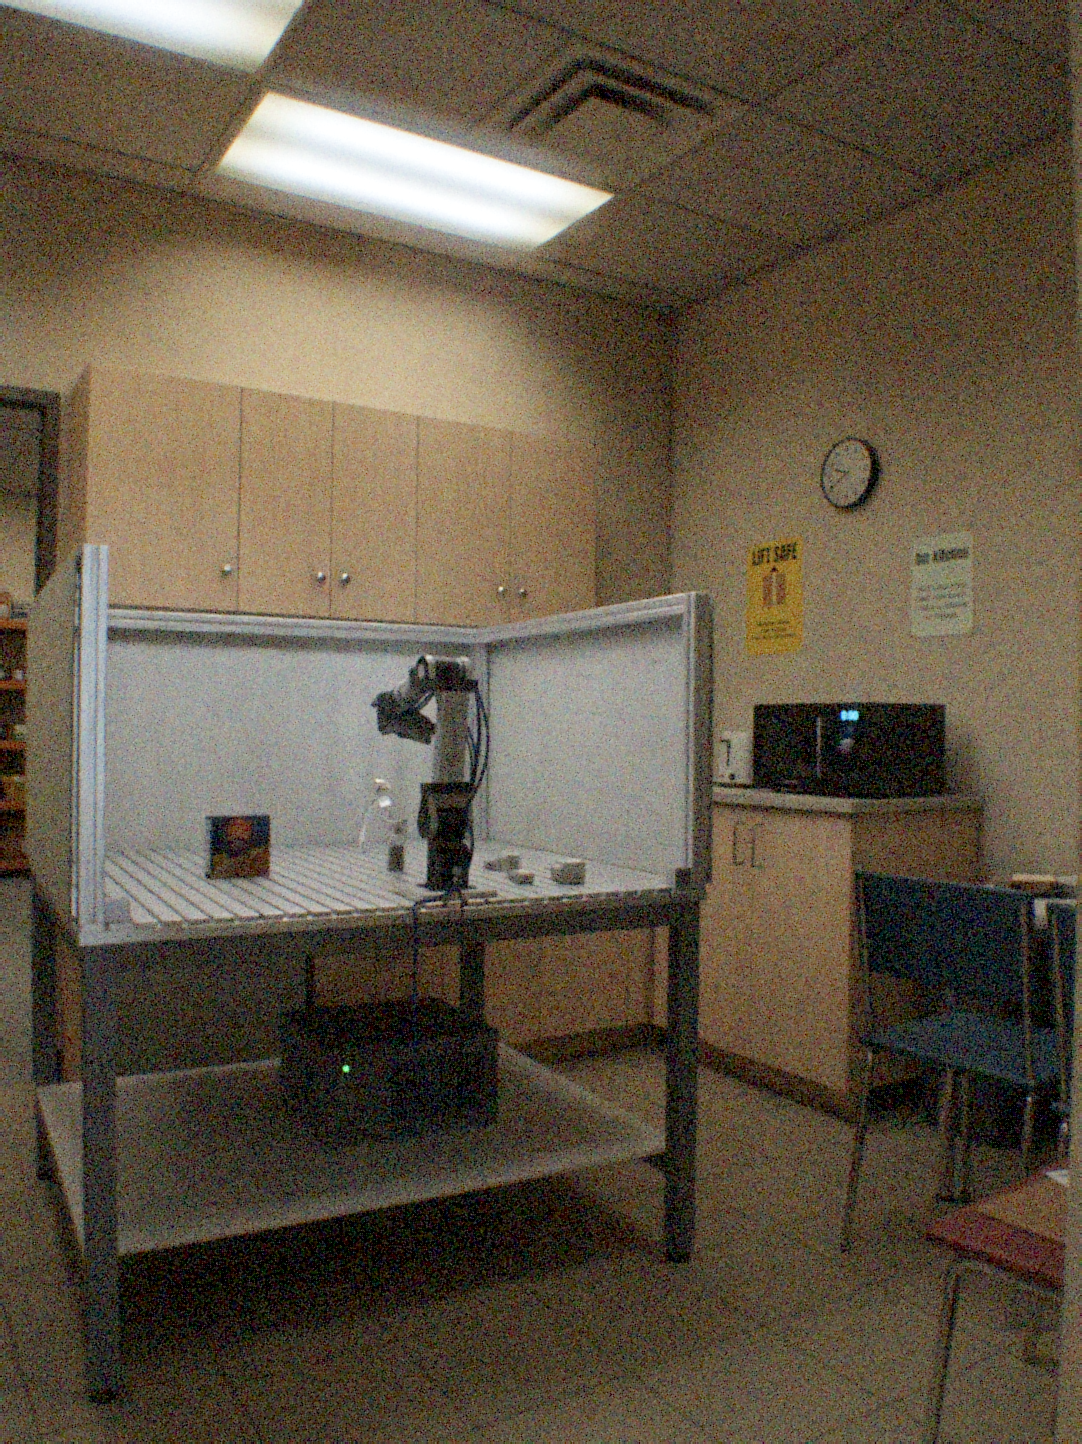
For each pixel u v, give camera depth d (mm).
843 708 3296
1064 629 3185
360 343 3993
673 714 2469
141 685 2862
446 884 2105
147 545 3311
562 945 3736
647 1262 2334
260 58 2871
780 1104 3352
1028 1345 1935
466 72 2949
